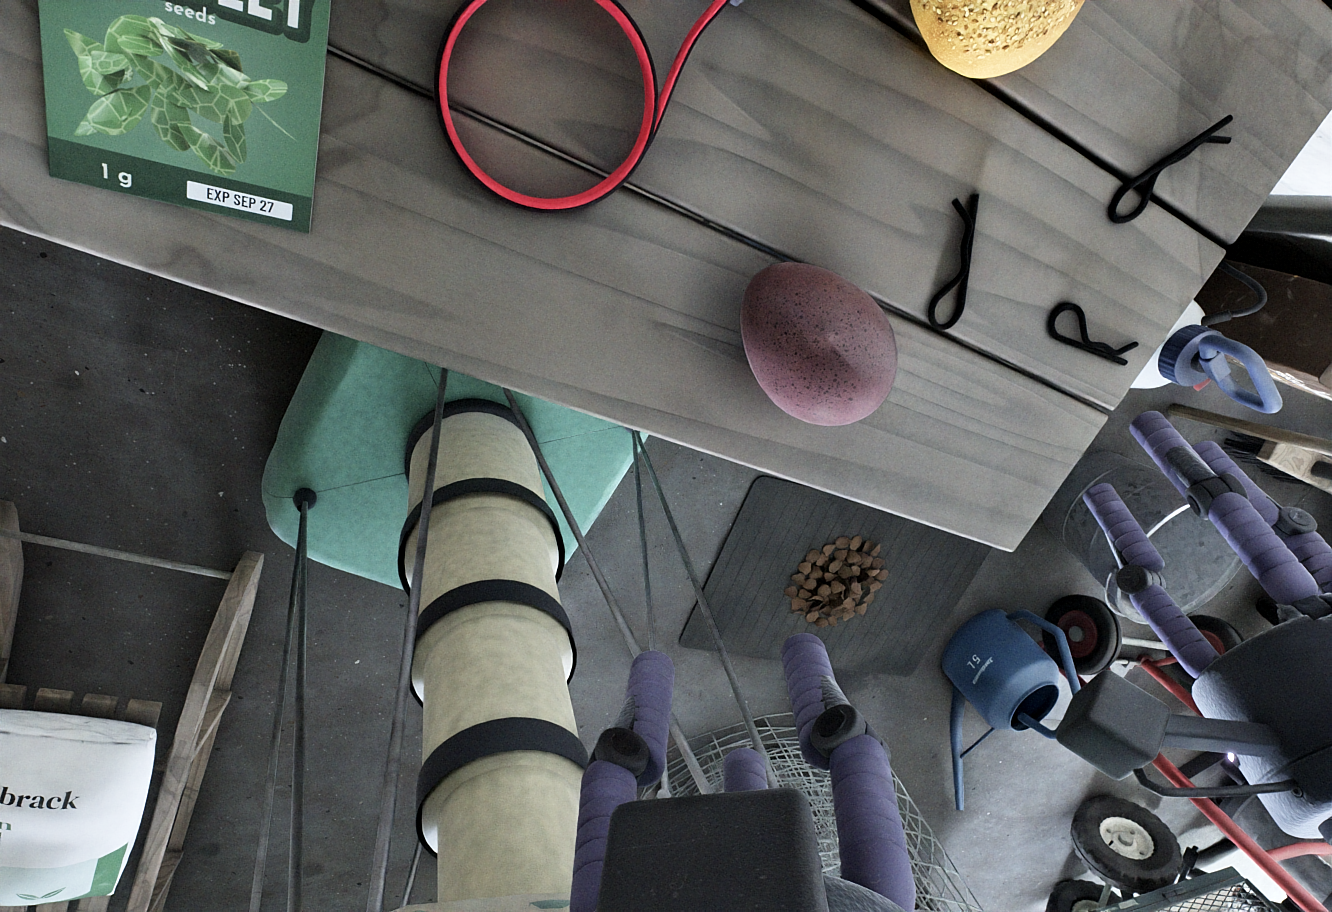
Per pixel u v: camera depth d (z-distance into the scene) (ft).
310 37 0.829
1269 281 3.604
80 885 3.411
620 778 0.603
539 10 0.875
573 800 1.717
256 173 0.876
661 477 4.321
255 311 3.388
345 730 4.622
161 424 3.517
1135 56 1.077
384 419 3.154
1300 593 0.862
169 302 3.286
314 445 3.133
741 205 1.040
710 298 1.093
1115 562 4.493
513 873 1.459
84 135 0.821
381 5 0.836
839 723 0.606
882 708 5.781
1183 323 3.529
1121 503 1.164
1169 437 1.040
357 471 3.232
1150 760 0.794
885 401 1.252
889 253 1.128
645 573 2.725
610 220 1.007
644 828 0.378
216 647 3.223
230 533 3.849
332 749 4.667
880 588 5.141
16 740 3.090
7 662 3.860
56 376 3.315
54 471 3.499
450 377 3.139
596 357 1.093
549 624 2.161
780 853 0.350
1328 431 5.540
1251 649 0.864
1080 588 5.693
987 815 6.883
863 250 1.115
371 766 4.809
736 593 4.847
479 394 3.205
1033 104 1.073
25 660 3.902
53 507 3.575
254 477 3.743
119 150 0.835
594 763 0.621
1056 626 5.105
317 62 0.841
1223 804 7.533
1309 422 5.445
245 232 0.908
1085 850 6.765
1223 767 7.195
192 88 0.825
